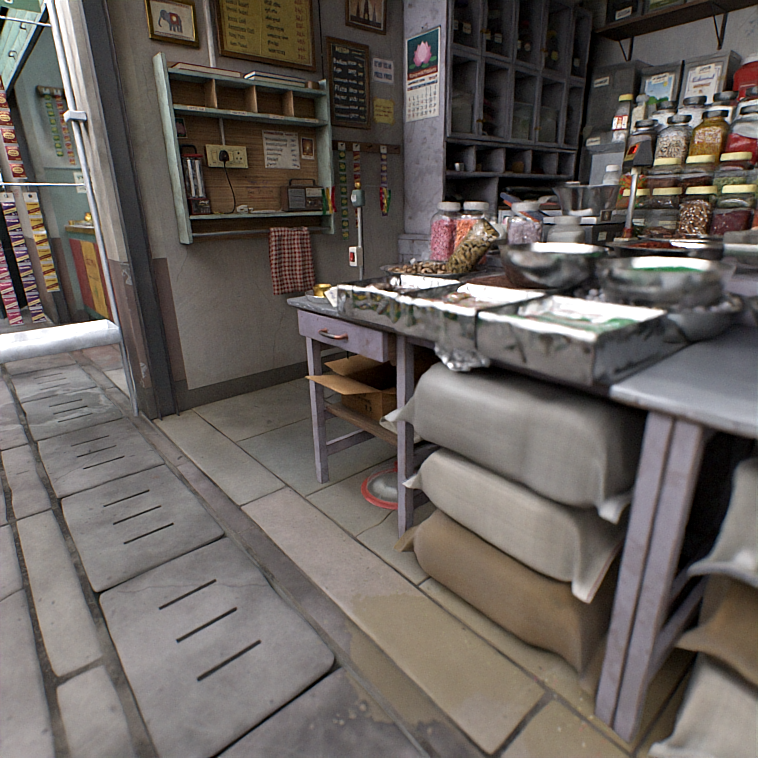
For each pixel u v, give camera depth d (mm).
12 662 1093
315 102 2466
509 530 1032
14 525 1580
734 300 972
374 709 971
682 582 1079
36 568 1378
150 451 2033
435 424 1082
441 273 1468
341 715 961
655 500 753
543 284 1143
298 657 1088
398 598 1243
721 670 814
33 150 4005
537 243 1319
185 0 1986
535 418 911
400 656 1083
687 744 838
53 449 2070
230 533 1516
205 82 2100
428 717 954
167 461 1960
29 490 1768
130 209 2061
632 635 836
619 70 3251
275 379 2743
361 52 2578
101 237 2100
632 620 835
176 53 2036
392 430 1479
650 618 802
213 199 2272
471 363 1000
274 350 2693
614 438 863
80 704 996
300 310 1498
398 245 3075
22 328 4269
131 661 1088
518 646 1100
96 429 2250
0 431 2254
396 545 1355
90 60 1839
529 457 928
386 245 3026
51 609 1235
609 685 903
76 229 3867
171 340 2314
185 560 1395
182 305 2307
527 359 829
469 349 946
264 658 1088
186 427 2249
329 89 2506
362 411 1606
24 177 1892
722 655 747
